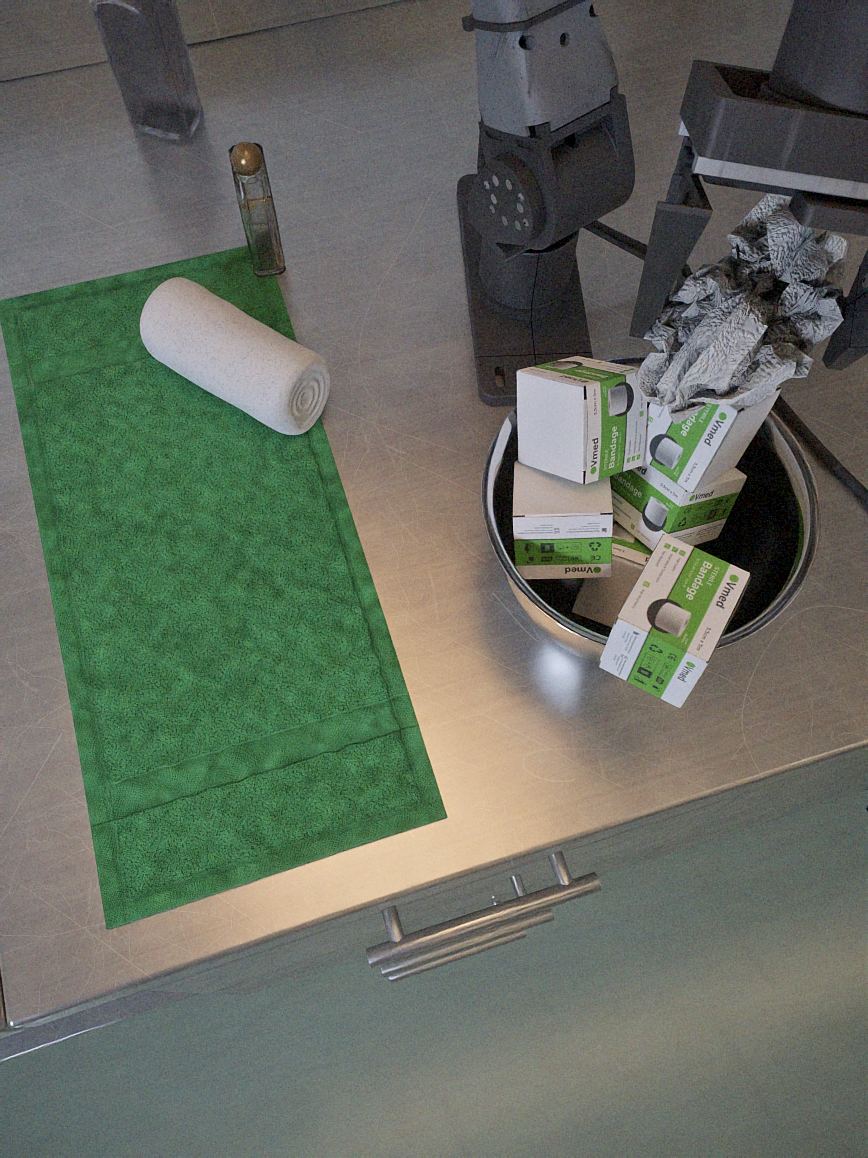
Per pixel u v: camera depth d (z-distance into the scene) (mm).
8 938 506
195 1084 1239
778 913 1326
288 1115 1227
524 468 517
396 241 687
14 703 554
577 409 469
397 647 569
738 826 1172
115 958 502
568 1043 1261
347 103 738
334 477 608
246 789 532
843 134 319
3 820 529
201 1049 1254
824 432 629
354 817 527
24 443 615
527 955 1301
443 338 656
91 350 643
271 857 518
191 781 534
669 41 766
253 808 528
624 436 486
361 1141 1217
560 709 556
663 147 724
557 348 641
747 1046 1263
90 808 527
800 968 1300
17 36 714
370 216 696
